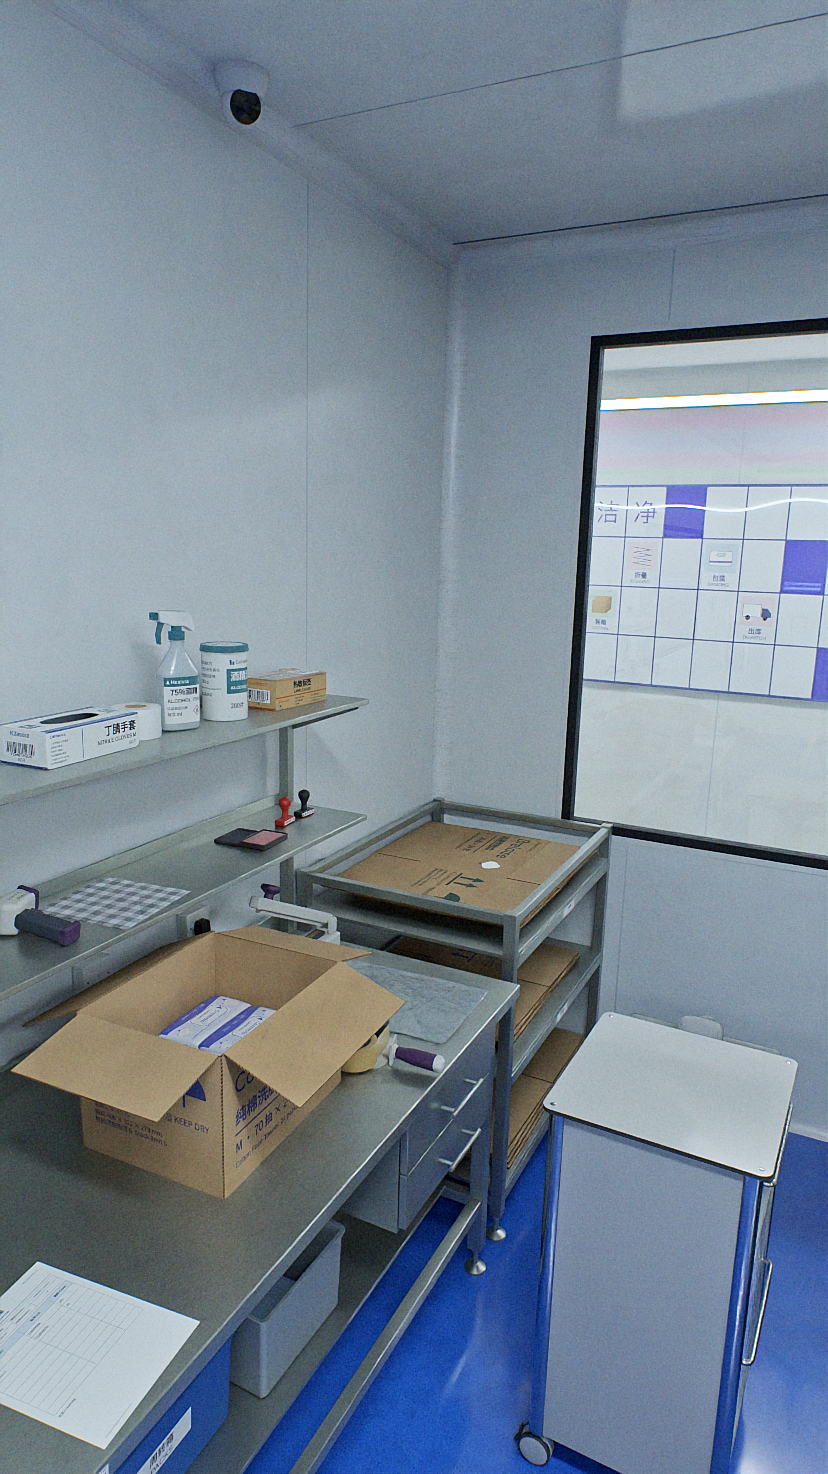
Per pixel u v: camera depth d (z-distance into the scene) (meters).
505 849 3.237
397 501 3.094
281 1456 2.031
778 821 5.315
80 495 1.895
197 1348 1.300
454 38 1.865
